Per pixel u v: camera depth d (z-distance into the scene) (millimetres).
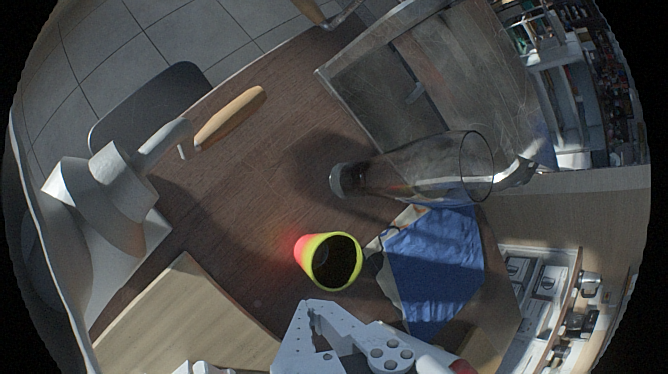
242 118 214
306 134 269
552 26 1676
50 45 584
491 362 441
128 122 388
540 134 155
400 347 107
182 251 209
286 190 257
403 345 108
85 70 759
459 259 375
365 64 295
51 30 547
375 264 300
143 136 403
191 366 179
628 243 767
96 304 76
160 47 944
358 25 310
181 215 211
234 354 205
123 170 86
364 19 1482
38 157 635
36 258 51
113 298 172
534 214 1467
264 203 247
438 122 349
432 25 169
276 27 1212
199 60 1035
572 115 2428
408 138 319
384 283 305
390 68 313
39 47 507
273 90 255
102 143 363
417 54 190
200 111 221
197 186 219
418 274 331
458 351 380
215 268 222
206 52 1049
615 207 838
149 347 168
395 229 315
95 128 354
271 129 253
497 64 153
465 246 383
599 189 929
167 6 941
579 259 1175
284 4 1234
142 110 402
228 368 201
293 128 263
